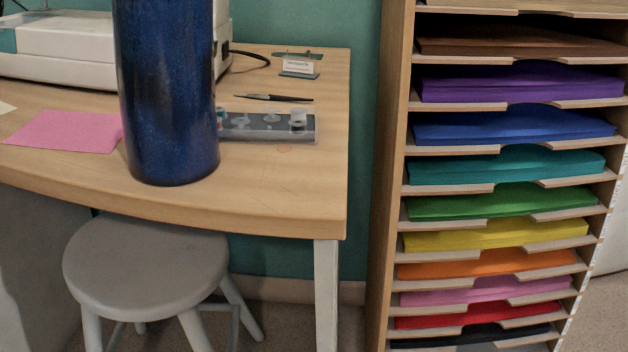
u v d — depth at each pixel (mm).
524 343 538
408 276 520
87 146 317
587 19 629
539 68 564
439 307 526
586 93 495
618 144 510
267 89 535
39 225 615
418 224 499
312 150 371
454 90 485
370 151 855
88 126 356
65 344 584
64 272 426
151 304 417
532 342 539
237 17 807
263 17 809
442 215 502
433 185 500
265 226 267
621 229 927
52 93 424
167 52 270
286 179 315
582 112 568
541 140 499
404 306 526
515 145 570
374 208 748
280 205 277
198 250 551
